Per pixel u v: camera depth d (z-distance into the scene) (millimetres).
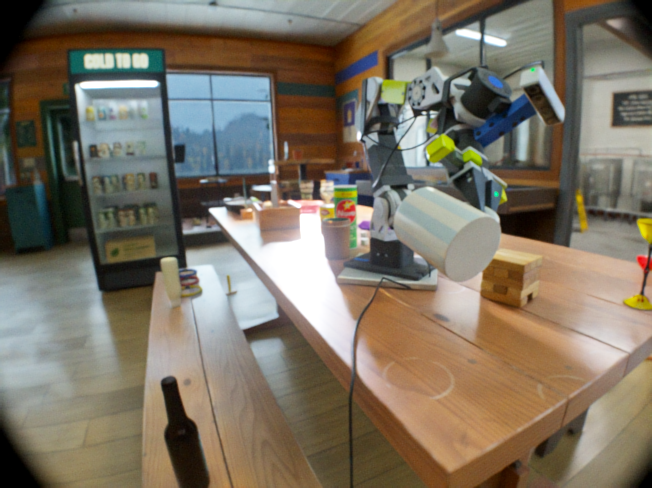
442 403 325
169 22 4494
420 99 519
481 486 645
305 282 685
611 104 5491
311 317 525
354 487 995
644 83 4893
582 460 1004
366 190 4277
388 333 469
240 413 727
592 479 919
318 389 1488
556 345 415
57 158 4605
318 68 5955
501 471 669
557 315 498
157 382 833
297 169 6176
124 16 4082
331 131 6317
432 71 487
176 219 2830
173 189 2772
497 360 393
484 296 581
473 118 454
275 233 1204
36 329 2027
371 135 689
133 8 3896
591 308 514
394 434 316
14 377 1478
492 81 431
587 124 5994
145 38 4670
